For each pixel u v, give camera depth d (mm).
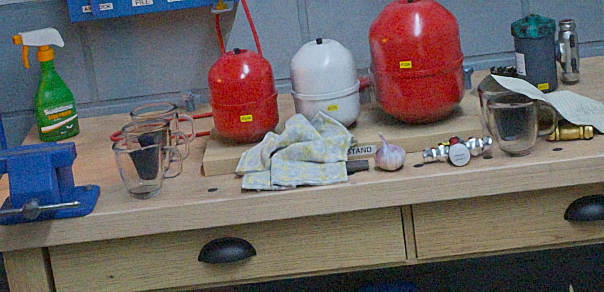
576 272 3564
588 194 2902
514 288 3579
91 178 3069
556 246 2948
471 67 3291
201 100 3472
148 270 2965
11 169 2816
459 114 3045
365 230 2932
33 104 3324
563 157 2835
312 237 2939
